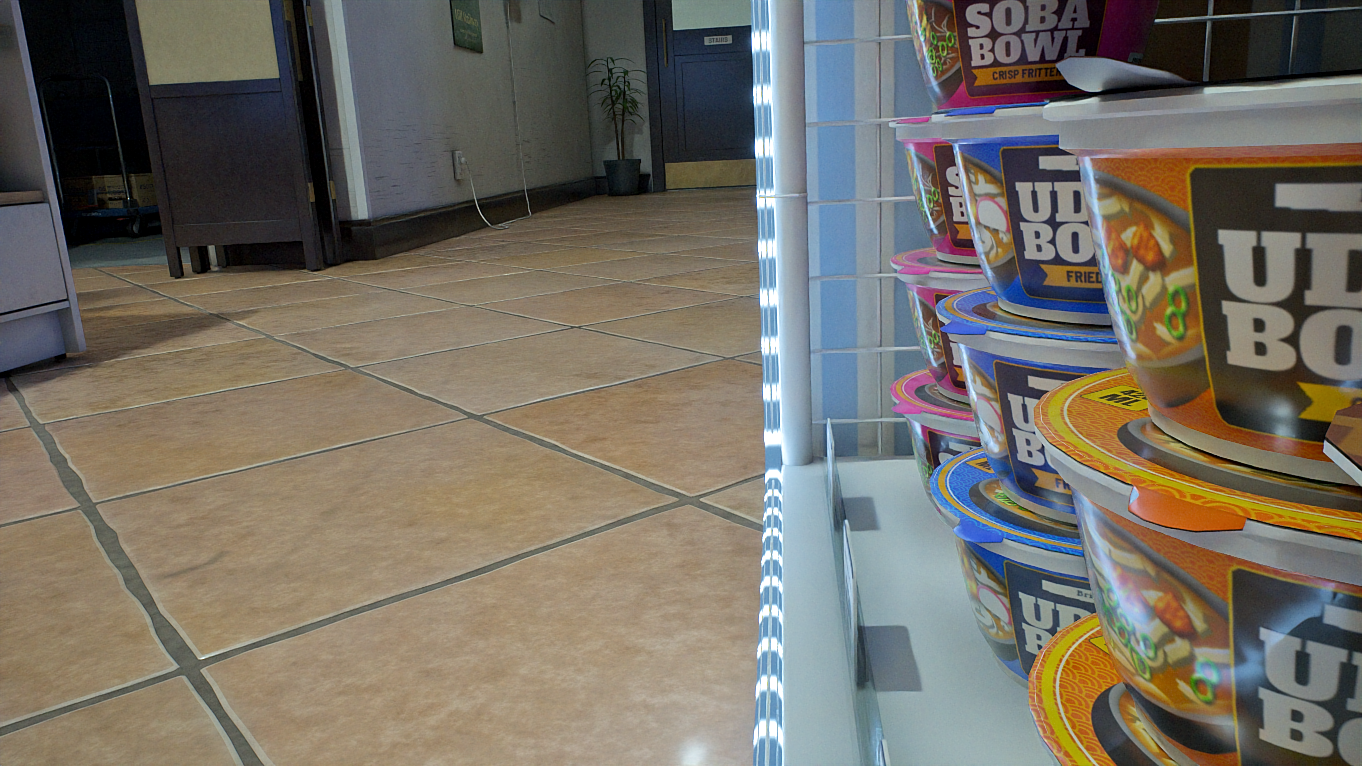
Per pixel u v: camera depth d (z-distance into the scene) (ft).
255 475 3.582
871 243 2.263
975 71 1.575
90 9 24.709
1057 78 1.533
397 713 1.993
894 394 1.826
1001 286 1.206
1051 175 1.065
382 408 4.454
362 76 11.072
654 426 3.941
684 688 2.030
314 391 4.857
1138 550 0.670
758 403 4.205
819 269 2.289
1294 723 0.616
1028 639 1.227
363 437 4.001
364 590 2.573
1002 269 1.182
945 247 1.718
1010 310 1.220
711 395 4.380
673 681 2.059
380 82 11.568
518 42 17.764
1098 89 0.608
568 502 3.140
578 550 2.759
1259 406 0.609
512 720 1.947
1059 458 0.706
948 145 1.603
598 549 2.759
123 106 23.079
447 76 13.911
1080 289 1.103
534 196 18.361
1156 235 0.627
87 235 18.623
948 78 1.624
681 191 23.946
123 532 3.081
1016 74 1.543
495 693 2.048
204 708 2.049
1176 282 0.624
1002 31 1.522
